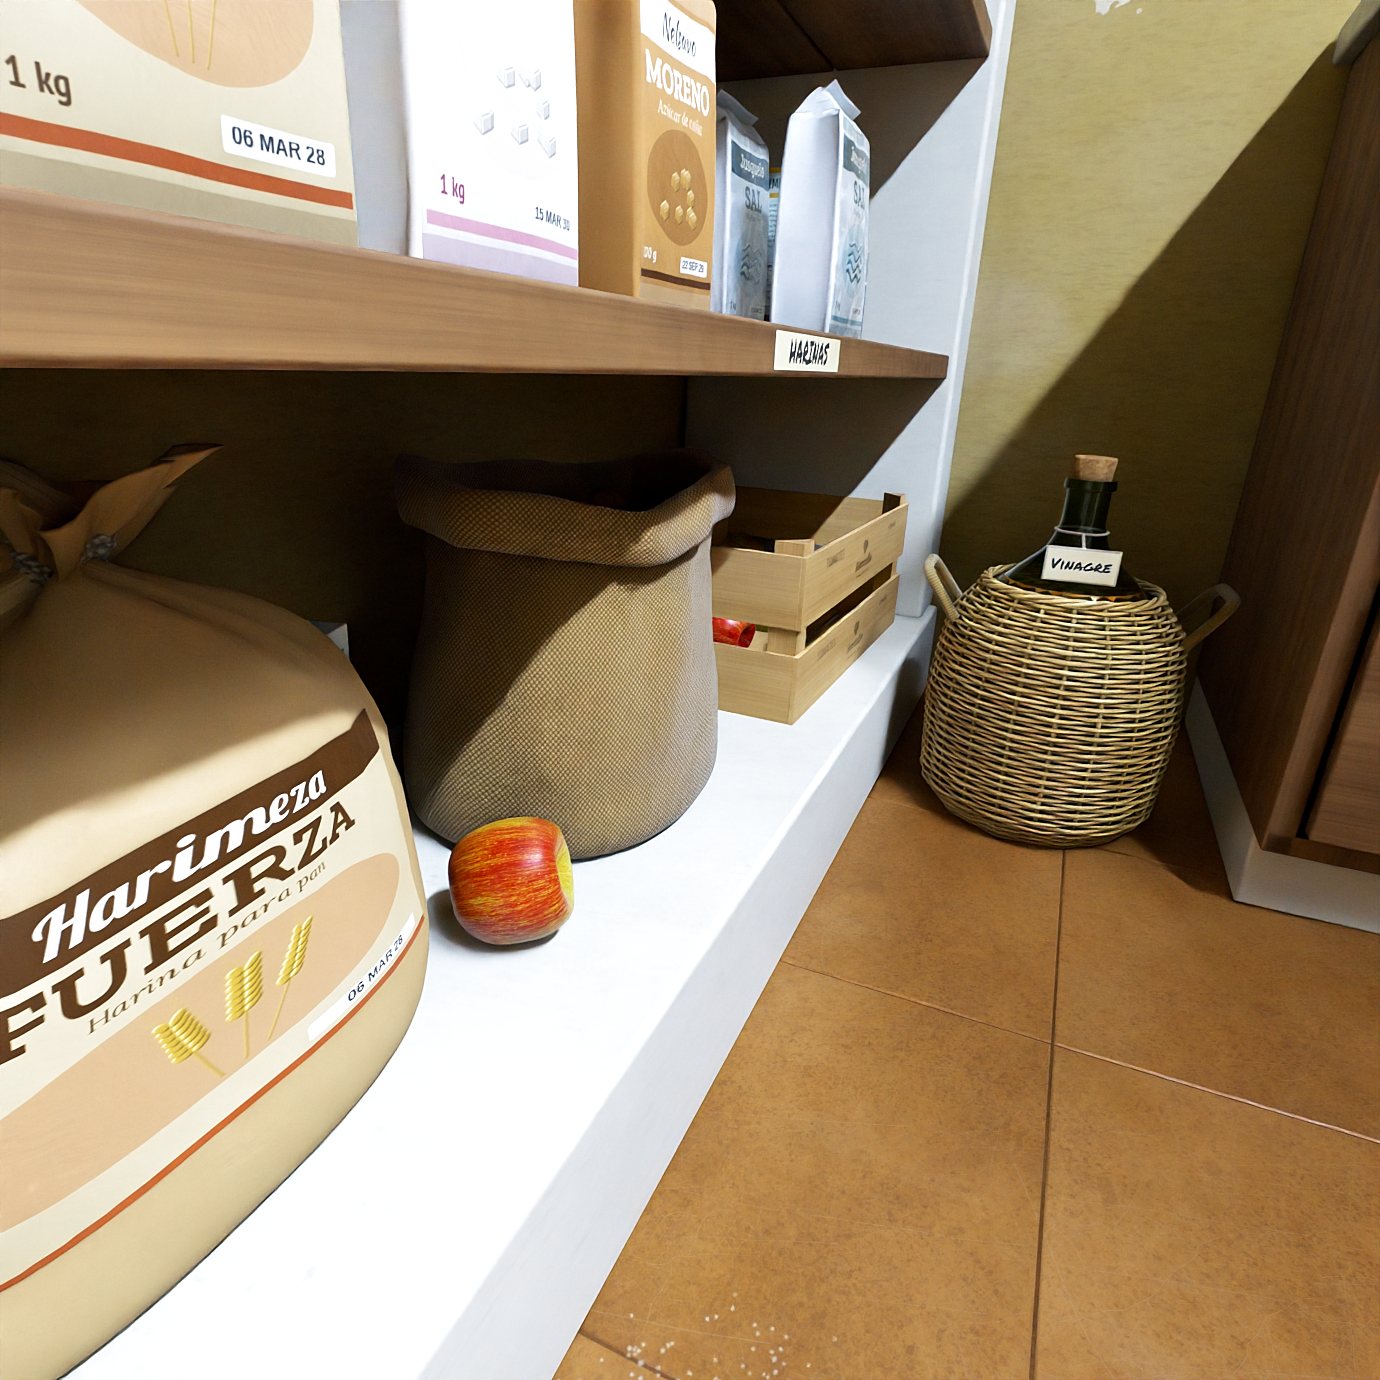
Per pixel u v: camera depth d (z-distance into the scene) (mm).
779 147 1130
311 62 241
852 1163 548
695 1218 508
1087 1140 570
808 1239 498
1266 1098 609
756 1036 650
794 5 883
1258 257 1102
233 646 342
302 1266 333
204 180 220
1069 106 1135
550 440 999
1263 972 741
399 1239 345
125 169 201
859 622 1037
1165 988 717
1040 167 1169
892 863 886
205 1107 312
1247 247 1104
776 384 1229
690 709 640
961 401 1302
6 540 321
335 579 737
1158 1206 526
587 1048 446
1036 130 1158
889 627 1204
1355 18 928
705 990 542
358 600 766
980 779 919
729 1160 547
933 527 1205
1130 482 1243
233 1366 299
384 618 800
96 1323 290
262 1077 334
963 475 1334
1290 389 998
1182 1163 555
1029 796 889
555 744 566
